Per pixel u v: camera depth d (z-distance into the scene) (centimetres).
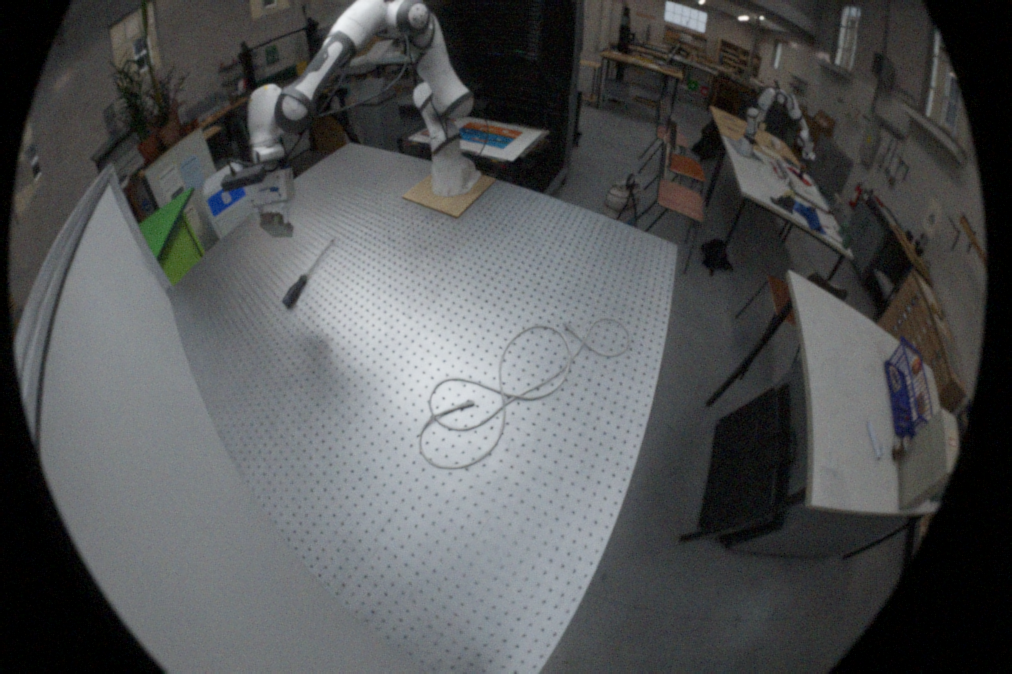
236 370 66.6
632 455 56.5
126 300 36.2
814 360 61.1
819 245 246.4
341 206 119.3
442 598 38.1
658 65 399.8
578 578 40.3
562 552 44.3
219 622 8.6
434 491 52.8
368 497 50.7
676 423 140.3
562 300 85.9
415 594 38.1
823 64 318.6
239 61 460.5
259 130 55.0
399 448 58.6
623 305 84.6
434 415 62.9
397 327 79.8
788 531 54.6
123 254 44.2
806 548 55.4
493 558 44.0
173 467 23.4
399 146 234.9
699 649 54.0
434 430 61.8
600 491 52.0
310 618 23.1
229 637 7.9
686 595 77.7
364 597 36.1
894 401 36.4
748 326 178.7
